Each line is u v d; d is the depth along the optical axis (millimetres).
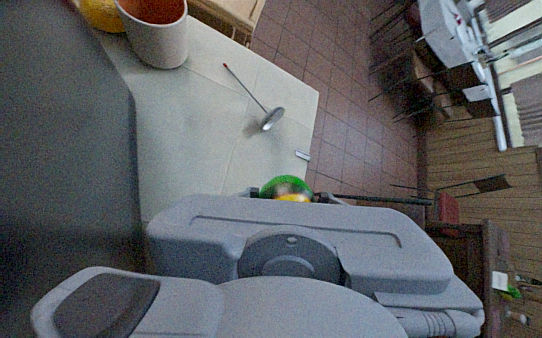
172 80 246
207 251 84
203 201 140
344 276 90
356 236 105
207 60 274
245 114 293
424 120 2166
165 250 88
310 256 87
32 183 65
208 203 137
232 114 282
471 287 933
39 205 68
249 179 281
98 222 113
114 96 152
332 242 99
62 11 84
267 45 1274
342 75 1639
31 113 66
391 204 481
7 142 55
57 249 75
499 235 1058
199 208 128
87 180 105
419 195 1978
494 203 1386
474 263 958
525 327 1013
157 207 218
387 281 76
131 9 196
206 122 261
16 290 53
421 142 2129
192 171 243
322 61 1533
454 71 1182
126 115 179
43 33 72
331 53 1611
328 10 1705
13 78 58
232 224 114
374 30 2110
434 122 2056
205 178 250
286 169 315
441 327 62
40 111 71
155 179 221
